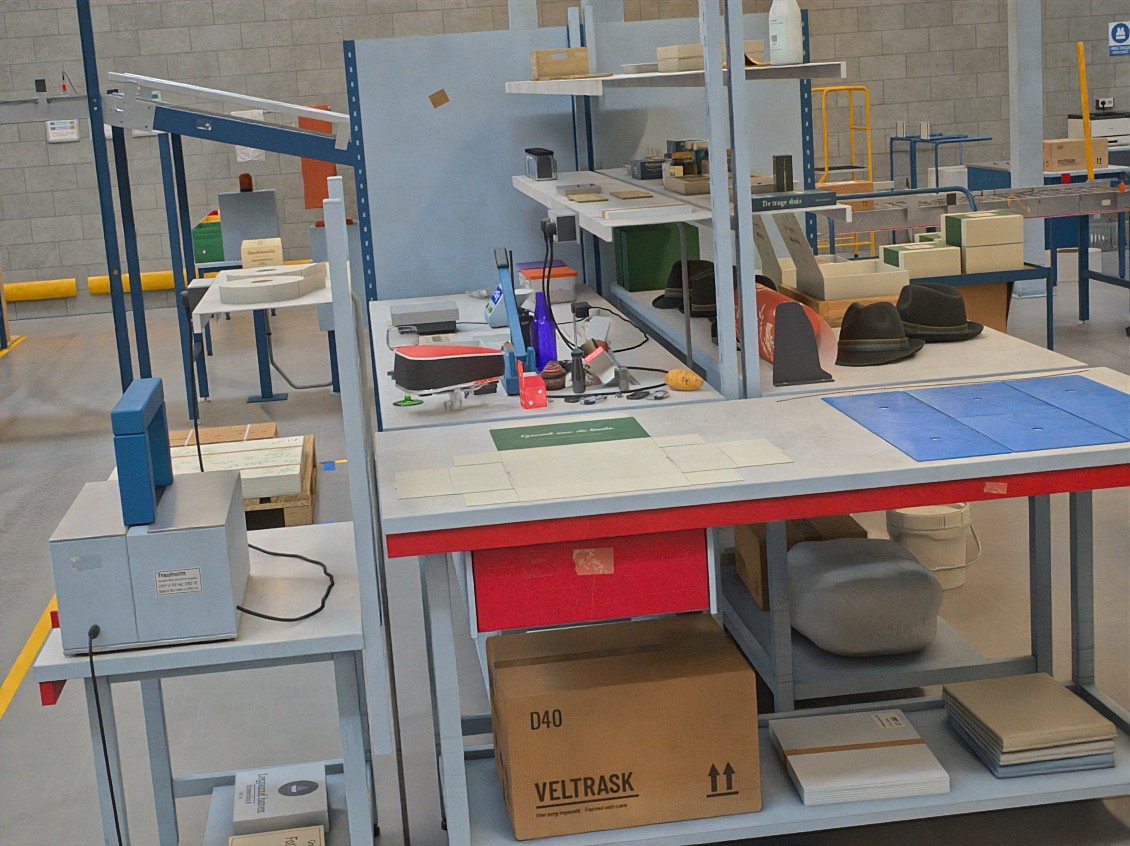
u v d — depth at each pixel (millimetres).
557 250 6375
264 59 14206
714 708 3536
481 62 6221
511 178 6308
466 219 6316
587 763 3522
